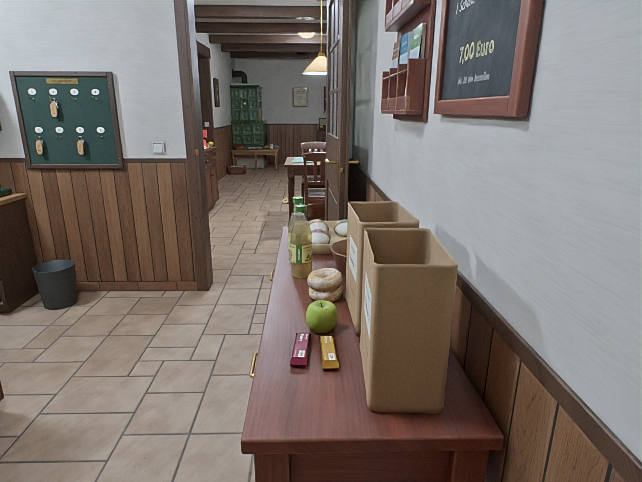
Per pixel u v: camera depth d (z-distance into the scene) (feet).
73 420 6.205
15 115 9.396
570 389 1.700
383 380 2.287
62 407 6.473
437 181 3.454
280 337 3.126
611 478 1.465
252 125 32.154
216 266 12.327
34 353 7.898
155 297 10.278
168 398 6.686
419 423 2.273
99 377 7.201
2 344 8.197
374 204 3.552
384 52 5.753
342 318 3.416
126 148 9.661
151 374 7.290
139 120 9.495
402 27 4.477
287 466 2.269
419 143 3.997
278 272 4.378
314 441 2.161
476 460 2.291
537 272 1.964
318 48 28.435
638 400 1.369
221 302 10.024
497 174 2.371
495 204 2.397
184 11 8.855
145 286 10.601
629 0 1.401
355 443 2.170
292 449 2.170
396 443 2.177
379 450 2.186
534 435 1.958
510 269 2.224
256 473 2.277
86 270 10.453
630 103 1.398
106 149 9.604
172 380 7.131
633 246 1.387
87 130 9.476
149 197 9.974
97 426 6.090
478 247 2.636
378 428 2.236
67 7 8.819
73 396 6.722
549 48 1.861
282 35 24.818
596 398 1.567
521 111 2.025
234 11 17.840
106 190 9.902
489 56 2.383
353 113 9.519
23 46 9.006
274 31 21.422
